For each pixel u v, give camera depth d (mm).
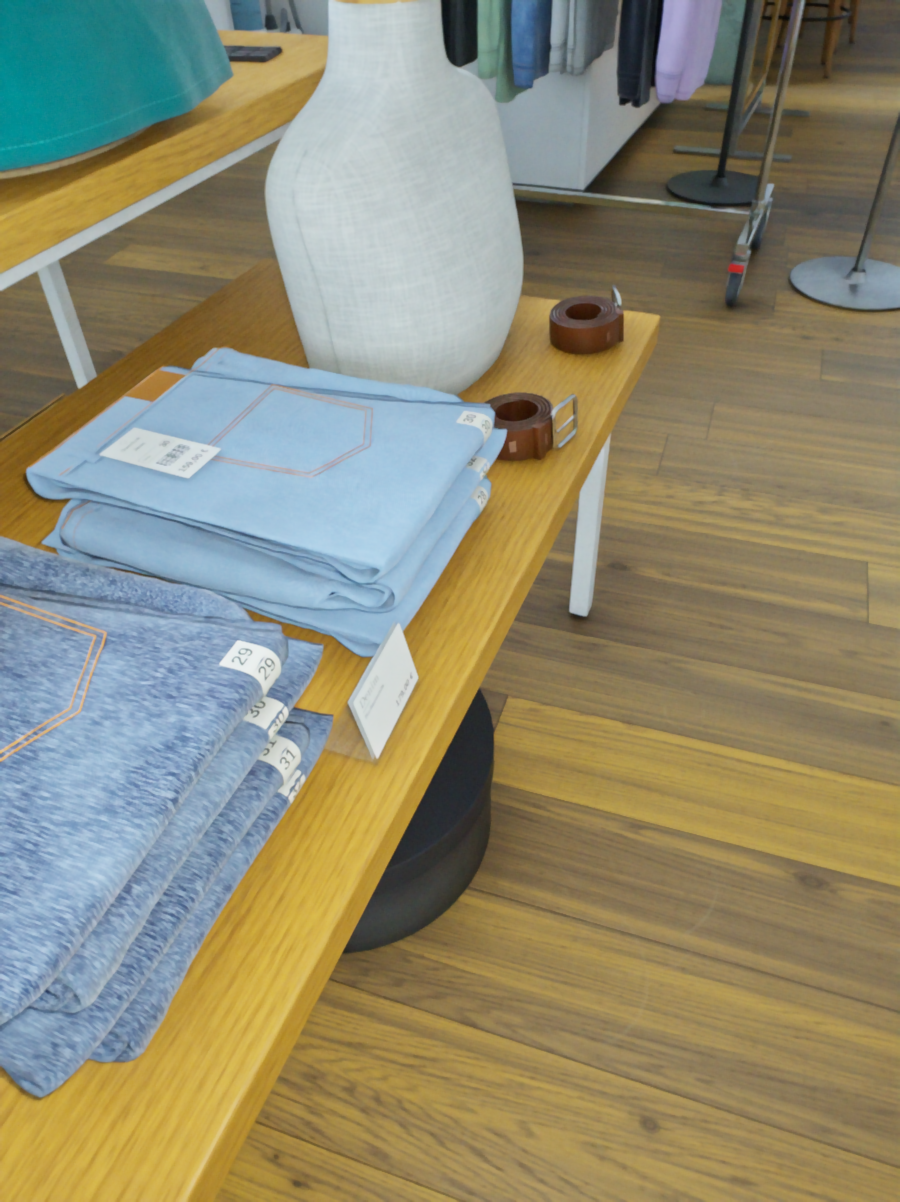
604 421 951
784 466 1748
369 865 568
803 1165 866
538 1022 973
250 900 547
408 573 670
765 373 2024
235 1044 484
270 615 718
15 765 448
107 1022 428
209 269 2557
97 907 389
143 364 1072
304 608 696
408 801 614
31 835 415
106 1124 456
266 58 1102
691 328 2201
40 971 366
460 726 1067
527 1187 859
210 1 3486
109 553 715
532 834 1148
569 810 1174
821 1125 891
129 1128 455
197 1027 491
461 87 895
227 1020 494
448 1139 891
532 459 898
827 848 1122
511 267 970
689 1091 918
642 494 1692
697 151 3221
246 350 1092
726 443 1814
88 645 511
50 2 698
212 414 771
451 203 874
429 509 660
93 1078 473
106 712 471
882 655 1366
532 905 1075
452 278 887
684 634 1411
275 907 543
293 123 821
